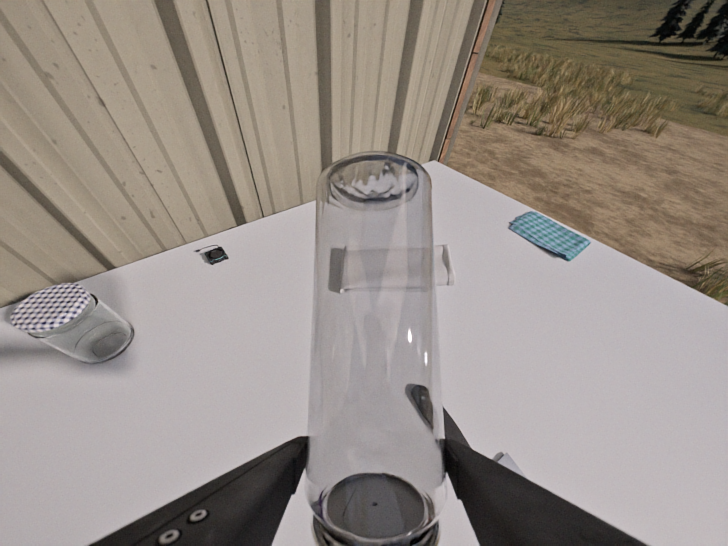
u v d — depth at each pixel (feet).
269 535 0.249
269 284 1.633
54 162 1.319
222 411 1.123
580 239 2.219
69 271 1.681
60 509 0.872
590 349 1.513
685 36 98.877
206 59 1.431
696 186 10.709
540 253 2.109
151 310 1.430
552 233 2.279
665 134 16.467
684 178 11.227
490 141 12.159
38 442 0.989
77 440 1.006
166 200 1.821
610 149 13.087
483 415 1.208
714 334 1.678
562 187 9.360
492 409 1.230
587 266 2.048
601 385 1.363
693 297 1.909
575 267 2.025
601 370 1.424
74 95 1.251
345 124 2.427
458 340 1.475
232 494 0.243
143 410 1.098
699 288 6.140
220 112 1.630
